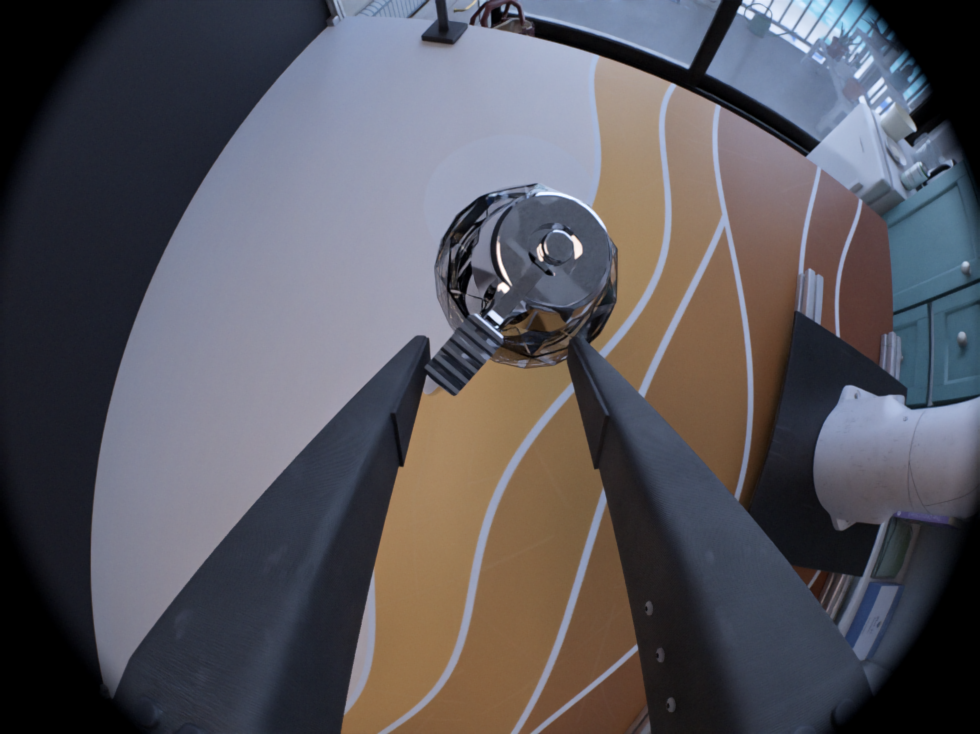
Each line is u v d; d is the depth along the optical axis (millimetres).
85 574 341
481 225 128
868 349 397
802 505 333
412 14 913
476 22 1233
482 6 933
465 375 109
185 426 401
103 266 340
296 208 447
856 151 818
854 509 282
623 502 73
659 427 80
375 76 487
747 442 384
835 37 1013
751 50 1390
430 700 338
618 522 74
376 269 428
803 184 445
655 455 71
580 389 114
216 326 423
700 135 457
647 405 89
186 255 443
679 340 407
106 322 372
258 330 420
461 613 361
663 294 416
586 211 112
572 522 377
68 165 222
